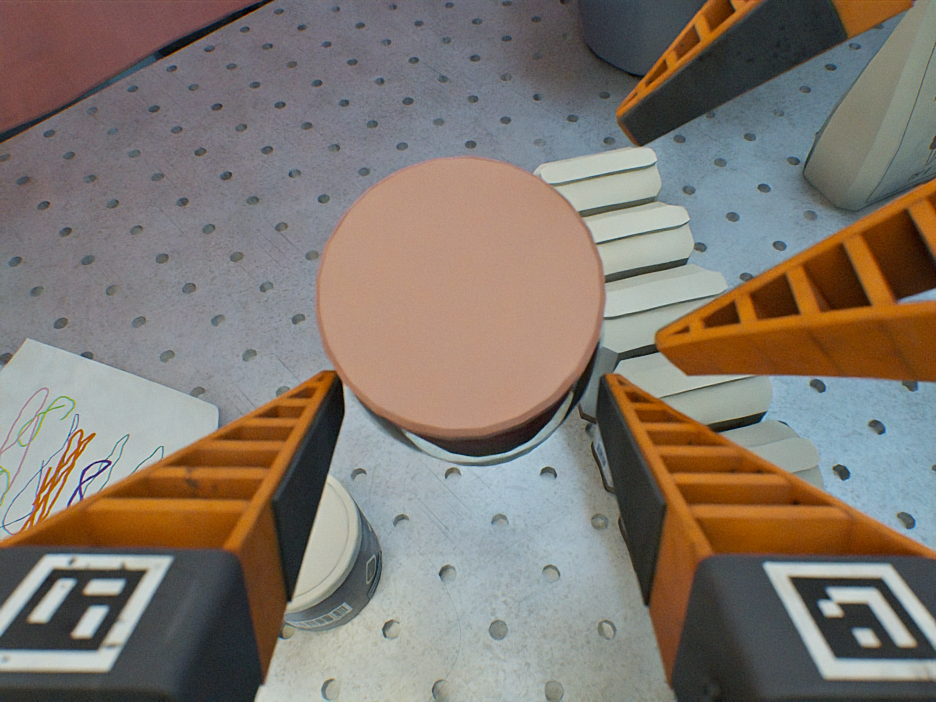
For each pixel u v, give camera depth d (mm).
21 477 496
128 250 613
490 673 414
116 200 650
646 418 142
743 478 114
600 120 679
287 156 671
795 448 348
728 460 123
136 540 105
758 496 114
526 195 142
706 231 595
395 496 477
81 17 692
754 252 580
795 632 81
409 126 687
